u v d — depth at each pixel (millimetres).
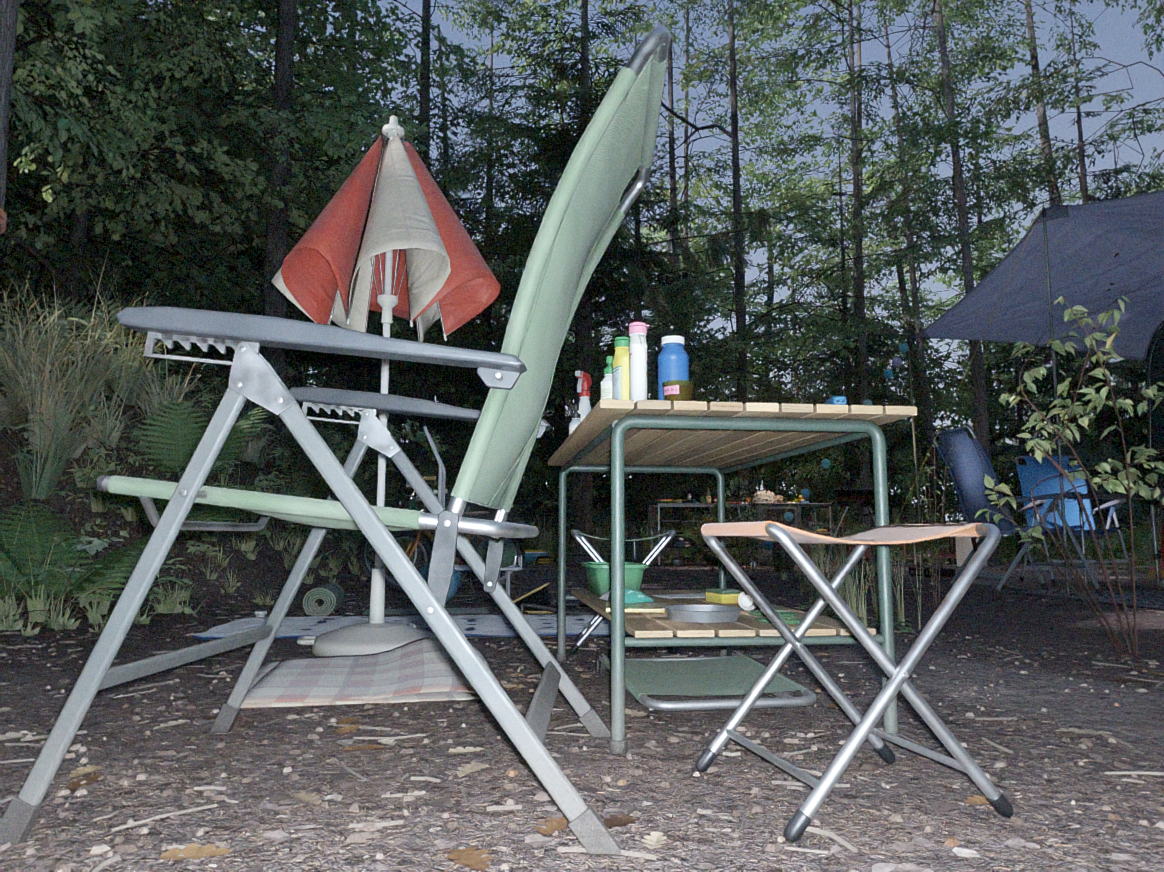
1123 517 14094
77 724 1007
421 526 1086
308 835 1023
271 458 8437
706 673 2015
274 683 1926
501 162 14336
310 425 1048
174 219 10522
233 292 9782
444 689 1864
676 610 1609
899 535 1237
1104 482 3407
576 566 10016
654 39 1137
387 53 10093
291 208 9055
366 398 1615
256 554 4877
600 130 1122
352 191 2609
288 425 1047
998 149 17973
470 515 5740
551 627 3166
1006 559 12638
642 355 1523
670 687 1854
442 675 1976
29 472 4264
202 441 1046
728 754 1413
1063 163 16761
